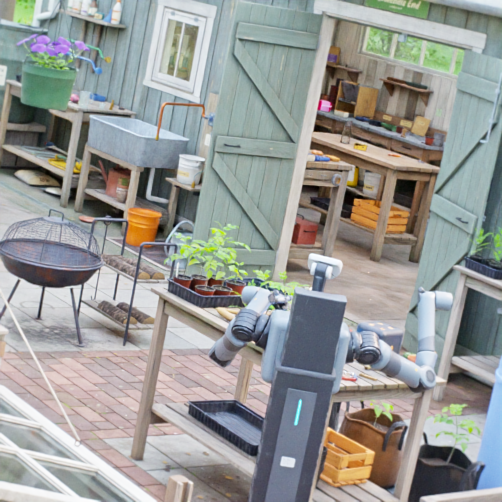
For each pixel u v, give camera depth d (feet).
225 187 33.745
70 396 24.163
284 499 17.002
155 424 23.597
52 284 26.480
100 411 23.711
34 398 23.715
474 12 30.219
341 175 36.600
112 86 41.226
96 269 26.762
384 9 32.405
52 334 27.466
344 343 17.078
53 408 23.418
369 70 50.287
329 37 34.342
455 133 30.200
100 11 41.862
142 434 21.760
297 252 36.597
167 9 39.111
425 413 19.638
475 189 28.920
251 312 17.366
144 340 28.281
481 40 30.006
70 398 24.064
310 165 35.939
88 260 27.784
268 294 18.894
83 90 42.456
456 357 28.071
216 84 37.306
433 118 47.776
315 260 17.232
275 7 33.151
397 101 49.145
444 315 29.585
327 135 43.270
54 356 26.168
